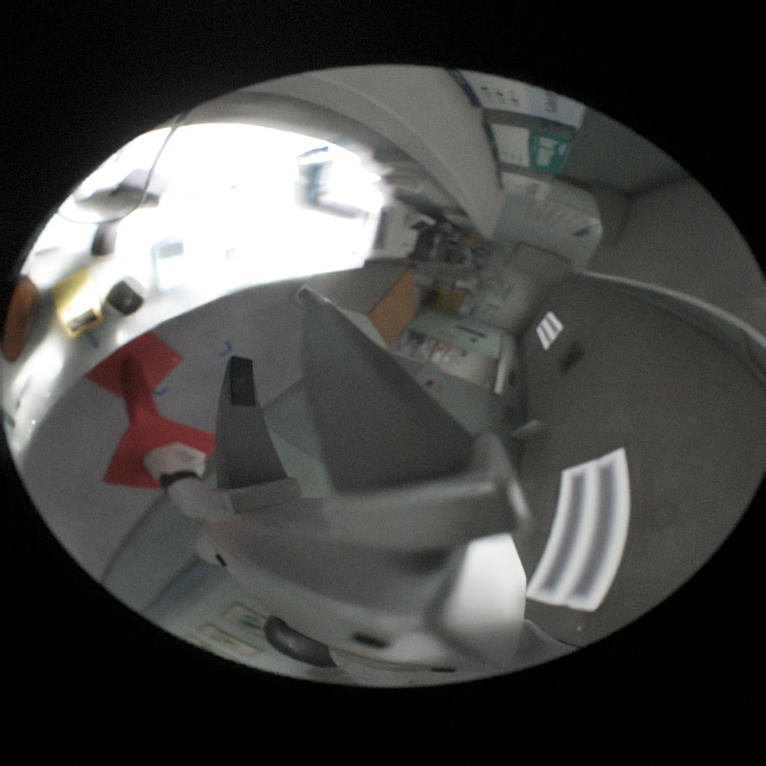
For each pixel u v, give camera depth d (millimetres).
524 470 1474
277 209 251
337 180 217
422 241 1078
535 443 1622
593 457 801
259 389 1649
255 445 66
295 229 337
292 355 1847
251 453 62
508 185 168
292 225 320
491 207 234
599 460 728
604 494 510
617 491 442
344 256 558
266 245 313
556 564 339
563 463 1052
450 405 2236
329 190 237
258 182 153
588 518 474
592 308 1514
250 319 1183
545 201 292
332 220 397
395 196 703
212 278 263
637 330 770
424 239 1060
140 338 504
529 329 3916
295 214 297
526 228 748
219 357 1101
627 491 381
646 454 412
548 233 660
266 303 1224
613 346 1055
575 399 1372
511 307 3968
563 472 975
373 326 1407
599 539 289
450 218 338
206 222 157
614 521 309
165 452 279
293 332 1679
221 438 57
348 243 524
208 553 131
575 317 1909
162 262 137
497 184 173
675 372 384
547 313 3071
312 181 219
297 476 1294
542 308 3480
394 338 1900
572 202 214
